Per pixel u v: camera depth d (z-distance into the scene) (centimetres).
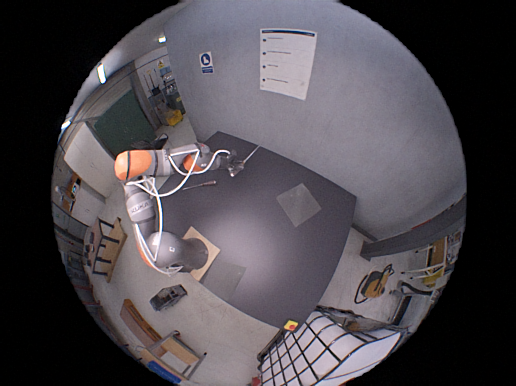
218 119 151.3
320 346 36.0
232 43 52.1
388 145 57.2
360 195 112.5
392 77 19.6
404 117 32.6
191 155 58.9
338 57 34.6
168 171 50.4
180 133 263.6
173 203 96.4
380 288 81.9
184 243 53.7
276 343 76.7
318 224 89.7
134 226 35.5
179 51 63.1
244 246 83.0
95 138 87.7
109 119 103.1
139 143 134.9
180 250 47.1
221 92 108.9
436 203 32.7
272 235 86.6
